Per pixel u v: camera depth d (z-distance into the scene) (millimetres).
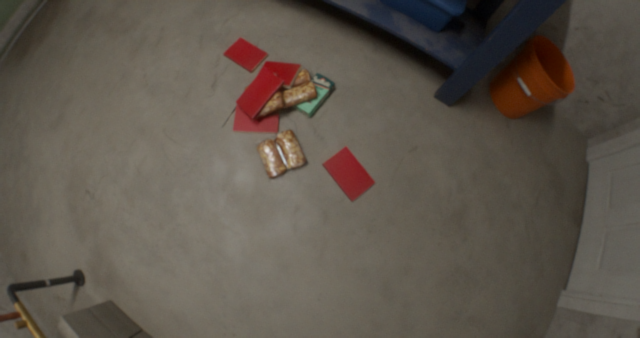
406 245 896
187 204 869
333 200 920
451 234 919
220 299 790
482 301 850
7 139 816
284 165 916
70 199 807
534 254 917
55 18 1072
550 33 849
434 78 1101
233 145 943
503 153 1035
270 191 910
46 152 842
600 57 722
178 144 925
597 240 807
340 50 1094
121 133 913
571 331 670
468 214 945
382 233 902
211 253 832
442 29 940
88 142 885
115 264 769
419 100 1061
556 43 865
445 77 1110
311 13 1143
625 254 596
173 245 823
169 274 792
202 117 962
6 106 865
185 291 782
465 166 999
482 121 1067
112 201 835
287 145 925
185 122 950
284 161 943
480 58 742
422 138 1014
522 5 490
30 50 989
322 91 978
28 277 654
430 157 995
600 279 677
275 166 903
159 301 757
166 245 820
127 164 882
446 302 844
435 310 834
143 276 775
